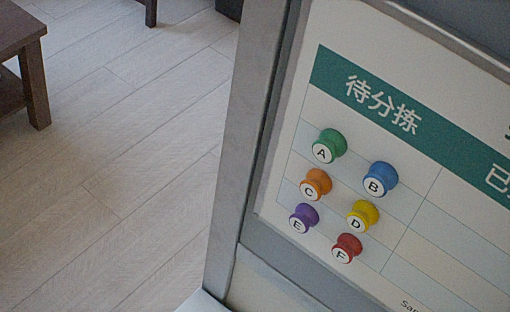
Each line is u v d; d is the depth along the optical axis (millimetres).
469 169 386
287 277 647
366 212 469
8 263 1531
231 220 644
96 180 1777
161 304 1517
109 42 2260
